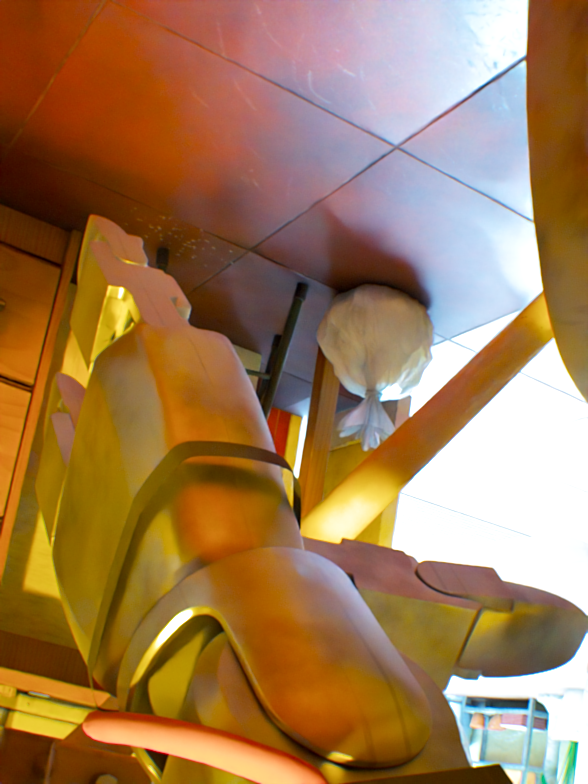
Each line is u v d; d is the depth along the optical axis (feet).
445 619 0.860
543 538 10.930
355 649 0.654
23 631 7.189
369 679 0.633
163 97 4.753
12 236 6.038
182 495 0.766
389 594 0.841
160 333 0.883
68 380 1.224
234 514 0.768
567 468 8.645
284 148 4.980
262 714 0.613
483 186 4.963
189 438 0.790
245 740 0.560
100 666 0.841
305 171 5.139
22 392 5.843
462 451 8.740
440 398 1.695
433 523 11.074
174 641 0.749
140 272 1.020
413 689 0.654
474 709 27.654
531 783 25.735
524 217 5.154
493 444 8.422
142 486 0.775
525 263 5.580
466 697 28.619
